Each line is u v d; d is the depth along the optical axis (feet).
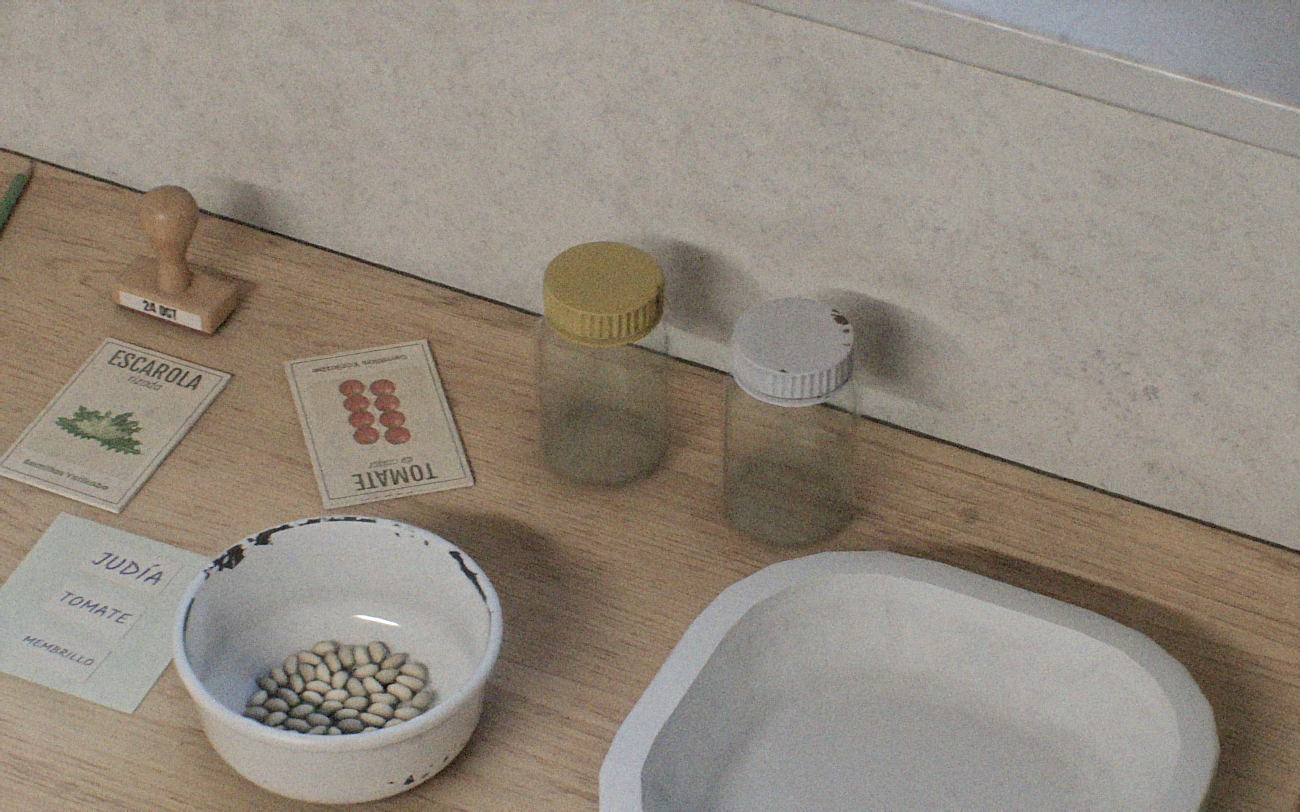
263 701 5.571
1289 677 5.664
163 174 6.603
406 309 6.347
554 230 6.256
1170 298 5.752
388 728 5.271
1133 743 5.437
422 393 6.160
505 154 6.204
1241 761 5.524
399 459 6.031
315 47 6.256
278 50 6.298
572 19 5.965
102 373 6.195
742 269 6.118
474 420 6.124
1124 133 5.604
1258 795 5.470
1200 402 5.847
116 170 6.653
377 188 6.385
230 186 6.545
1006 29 5.394
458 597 5.586
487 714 5.597
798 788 5.472
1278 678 5.662
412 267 6.459
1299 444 5.806
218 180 6.549
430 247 6.411
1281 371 5.738
